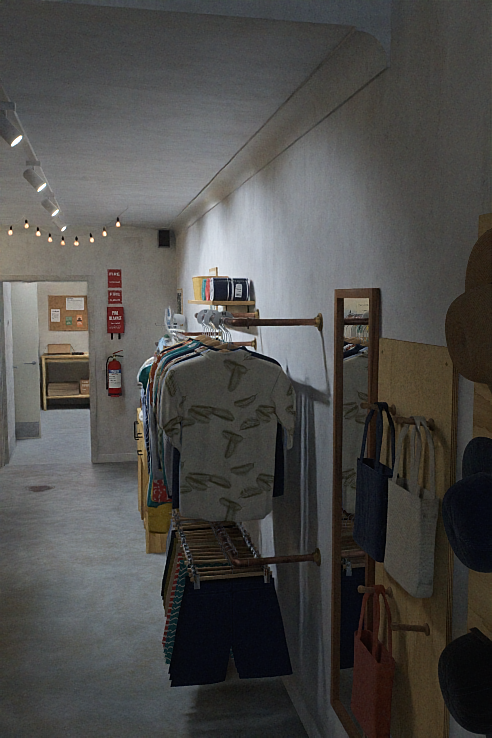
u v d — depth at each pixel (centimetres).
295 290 310.1
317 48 220.4
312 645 295.5
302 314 300.1
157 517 484.5
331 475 266.2
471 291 132.5
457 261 169.1
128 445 801.6
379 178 214.9
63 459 811.7
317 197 276.2
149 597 438.0
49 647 375.5
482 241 140.6
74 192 521.5
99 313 781.8
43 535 552.4
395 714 206.7
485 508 133.2
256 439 288.0
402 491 179.6
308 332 292.0
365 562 225.9
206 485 286.7
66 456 827.0
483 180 156.9
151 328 794.8
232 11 194.8
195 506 286.6
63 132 332.0
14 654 368.2
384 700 200.2
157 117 304.6
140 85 258.6
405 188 196.9
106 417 793.7
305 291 295.0
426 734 186.8
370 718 202.9
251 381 285.2
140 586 454.7
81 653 369.2
